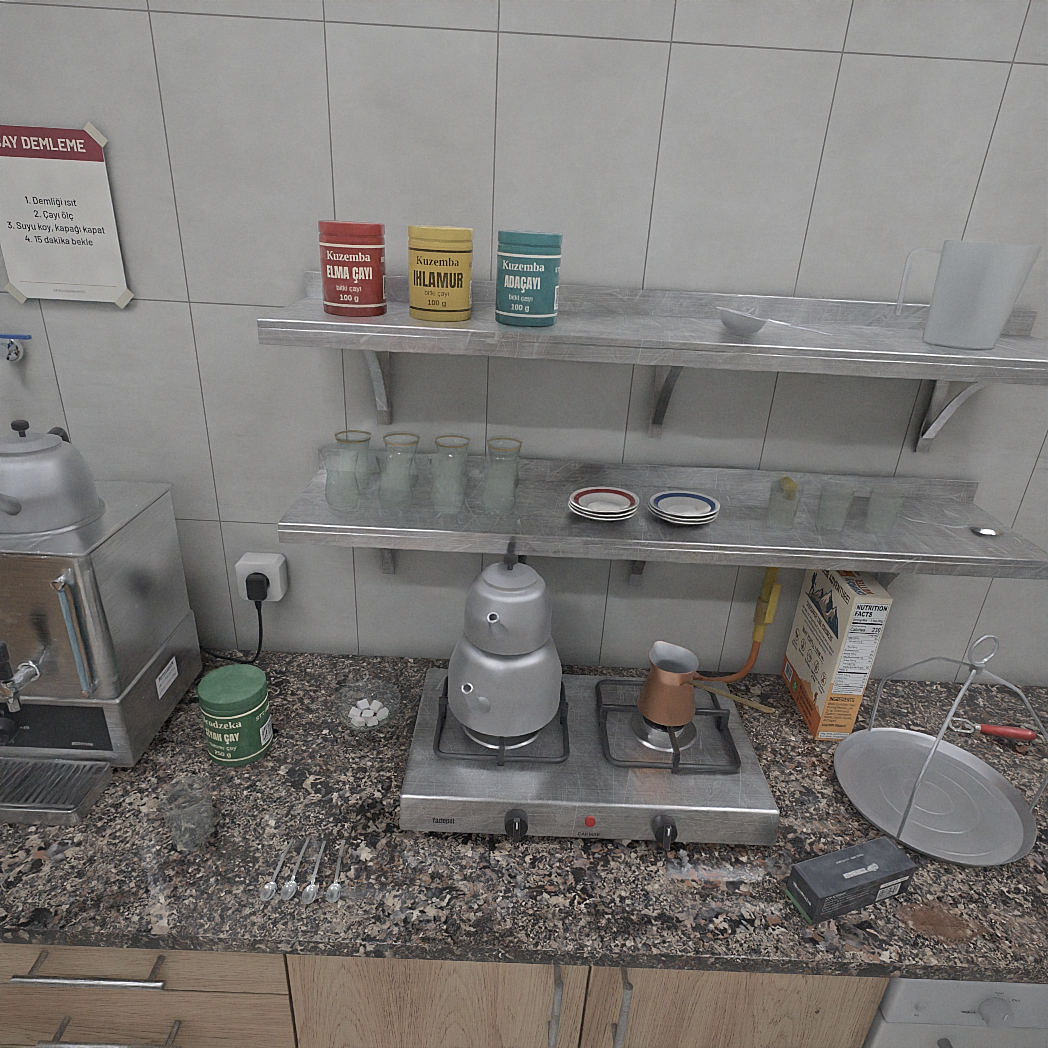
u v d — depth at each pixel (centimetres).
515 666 105.9
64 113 106.3
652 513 117.5
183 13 101.1
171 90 105.0
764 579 138.7
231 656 143.8
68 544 99.2
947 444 127.0
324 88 104.8
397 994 100.9
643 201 110.9
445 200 111.0
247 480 130.8
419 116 106.2
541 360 121.3
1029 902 100.6
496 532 107.7
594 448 127.8
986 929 96.3
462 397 124.0
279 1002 101.8
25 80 104.6
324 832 105.4
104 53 103.1
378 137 107.4
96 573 100.1
